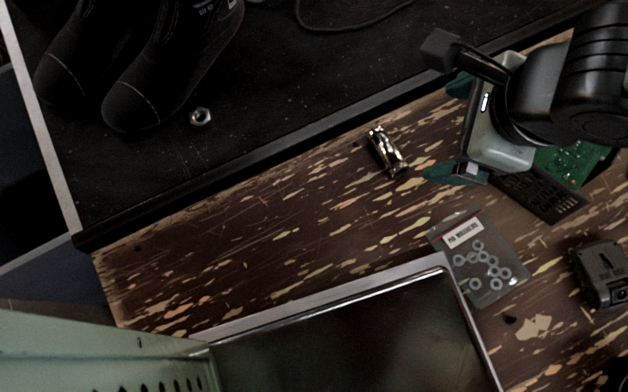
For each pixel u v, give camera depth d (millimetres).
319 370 364
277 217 673
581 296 623
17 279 920
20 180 1271
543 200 618
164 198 699
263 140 721
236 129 728
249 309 635
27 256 846
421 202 671
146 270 657
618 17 279
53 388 151
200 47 708
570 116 302
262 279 647
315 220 669
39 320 151
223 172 708
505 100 365
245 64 763
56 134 739
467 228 651
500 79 368
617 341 603
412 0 781
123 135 733
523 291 628
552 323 614
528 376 595
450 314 373
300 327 375
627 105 267
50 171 720
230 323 612
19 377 135
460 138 435
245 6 798
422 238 655
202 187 702
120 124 705
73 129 740
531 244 647
